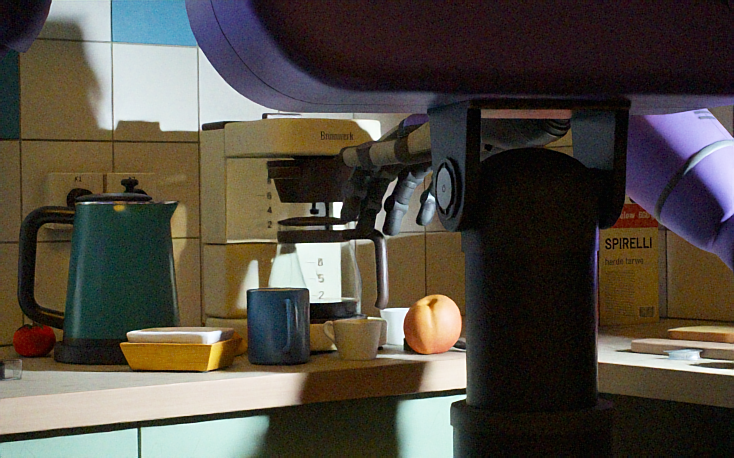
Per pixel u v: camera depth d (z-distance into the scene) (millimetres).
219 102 2612
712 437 2478
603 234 2644
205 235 2359
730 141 1840
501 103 1216
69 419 1783
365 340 2108
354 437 2050
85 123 2471
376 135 2257
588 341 1244
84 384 1865
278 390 1946
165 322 2139
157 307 2131
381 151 2078
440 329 2152
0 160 2389
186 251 2577
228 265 2306
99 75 2485
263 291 2057
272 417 1976
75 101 2461
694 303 2741
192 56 2583
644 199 1858
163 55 2551
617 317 2662
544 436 1214
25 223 2157
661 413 2411
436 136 1274
